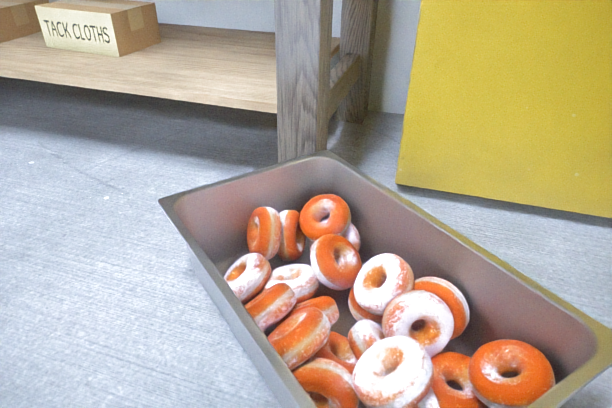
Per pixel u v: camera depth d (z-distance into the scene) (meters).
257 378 0.600
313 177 0.828
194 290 0.738
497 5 0.734
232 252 0.792
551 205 0.876
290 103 0.822
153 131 1.265
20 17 1.257
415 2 1.202
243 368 0.613
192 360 0.625
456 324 0.595
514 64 0.771
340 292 0.731
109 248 0.830
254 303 0.591
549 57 0.748
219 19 1.405
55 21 1.125
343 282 0.675
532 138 0.823
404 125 0.888
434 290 0.602
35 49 1.161
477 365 0.531
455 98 0.831
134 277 0.765
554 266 0.786
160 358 0.628
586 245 0.834
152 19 1.172
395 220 0.702
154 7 1.170
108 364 0.620
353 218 0.790
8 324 0.680
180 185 1.018
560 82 0.762
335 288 0.684
